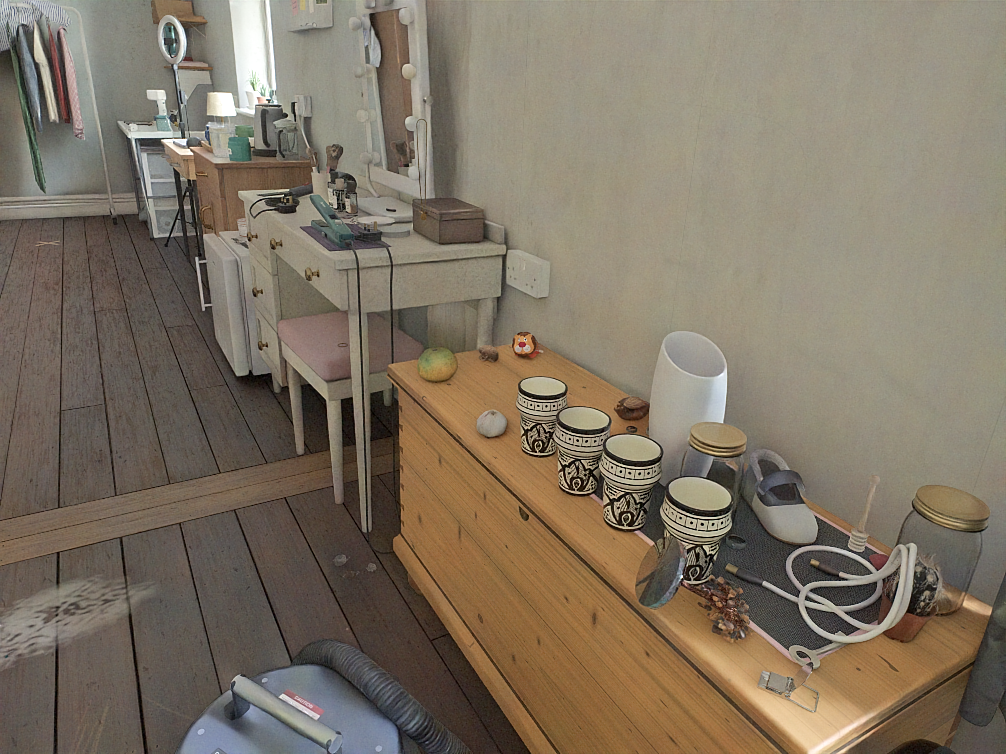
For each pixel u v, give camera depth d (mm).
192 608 1577
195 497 1990
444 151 2008
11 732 1266
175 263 4409
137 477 2074
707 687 745
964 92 815
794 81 1004
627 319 1415
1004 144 788
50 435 2291
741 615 744
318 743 839
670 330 1311
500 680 1254
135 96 5599
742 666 733
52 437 2279
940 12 824
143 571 1687
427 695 1377
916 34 851
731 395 1204
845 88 940
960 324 860
